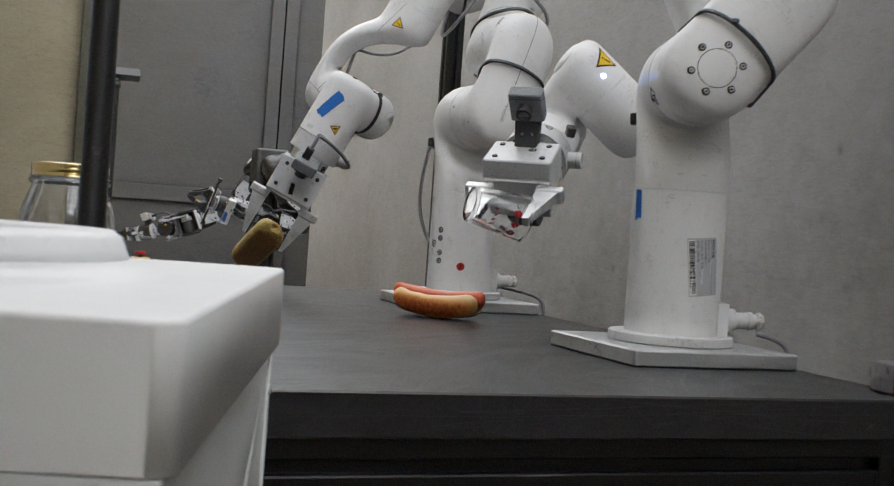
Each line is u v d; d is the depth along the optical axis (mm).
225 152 5449
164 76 5344
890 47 1442
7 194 5161
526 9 1741
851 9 1514
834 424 973
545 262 2315
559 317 2243
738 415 940
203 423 346
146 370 297
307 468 837
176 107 5367
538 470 901
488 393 864
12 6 5140
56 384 296
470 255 1739
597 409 895
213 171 5434
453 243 1738
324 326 1310
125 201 5305
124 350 296
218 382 376
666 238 1186
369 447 842
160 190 5342
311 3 5562
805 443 976
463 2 1907
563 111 1353
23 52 5162
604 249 2092
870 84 1471
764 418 948
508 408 869
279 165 1770
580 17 2240
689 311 1183
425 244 2977
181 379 303
